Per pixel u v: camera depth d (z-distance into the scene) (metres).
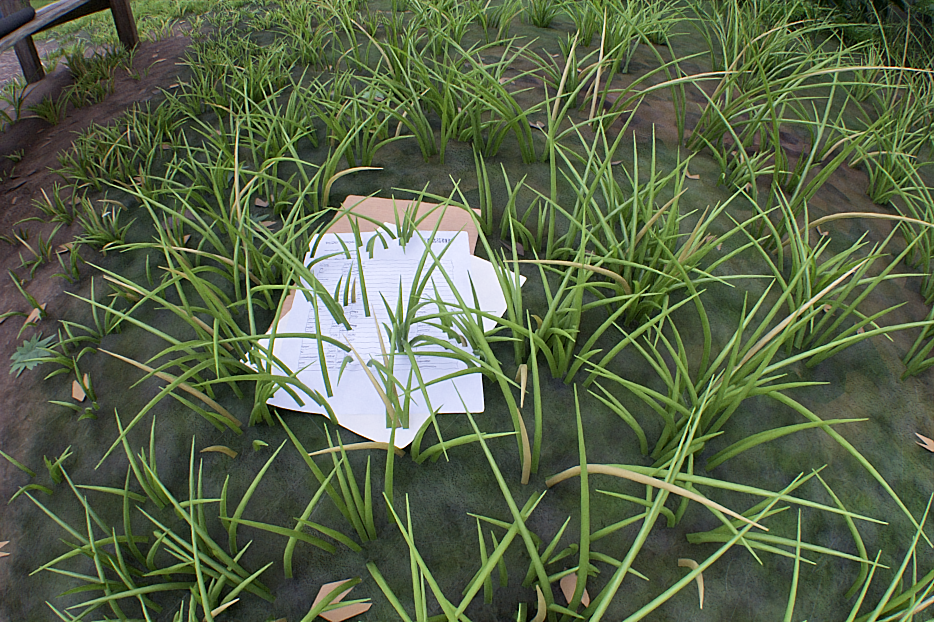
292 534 0.275
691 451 0.318
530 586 0.322
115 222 0.579
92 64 1.166
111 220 0.581
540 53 1.274
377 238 0.597
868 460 0.392
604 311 0.532
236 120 0.801
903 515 0.342
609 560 0.312
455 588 0.319
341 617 0.294
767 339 0.404
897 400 0.446
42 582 0.265
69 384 0.413
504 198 0.684
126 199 0.667
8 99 1.114
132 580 0.289
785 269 0.611
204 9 1.967
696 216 0.689
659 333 0.338
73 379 0.418
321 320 0.497
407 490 0.375
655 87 0.766
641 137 0.884
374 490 0.373
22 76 1.386
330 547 0.323
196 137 0.823
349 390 0.439
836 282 0.368
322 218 0.633
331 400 0.430
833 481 0.378
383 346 0.418
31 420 0.374
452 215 0.642
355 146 0.788
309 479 0.375
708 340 0.398
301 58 1.135
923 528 0.327
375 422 0.418
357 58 1.057
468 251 0.588
